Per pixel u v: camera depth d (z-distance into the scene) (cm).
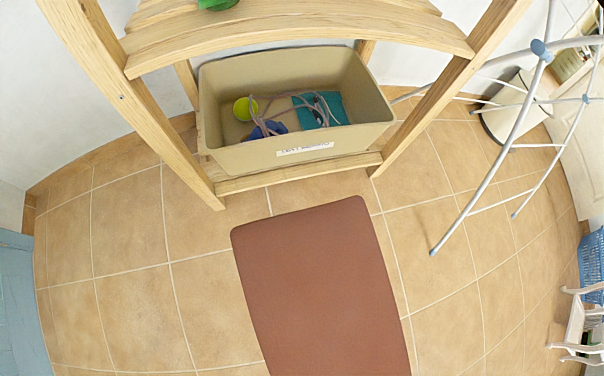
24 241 48.0
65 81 28.3
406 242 63.8
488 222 67.7
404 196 67.2
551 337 57.1
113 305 53.8
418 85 69.3
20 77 16.3
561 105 67.7
